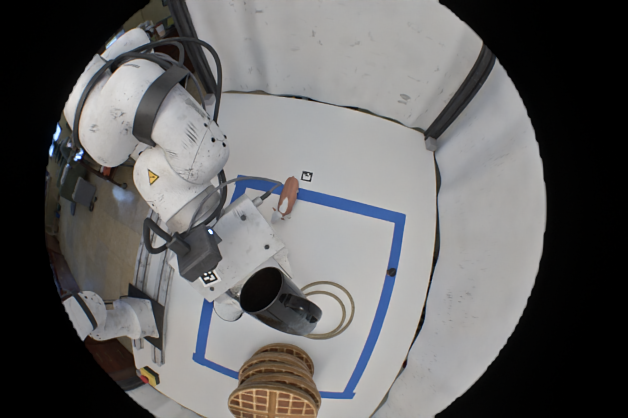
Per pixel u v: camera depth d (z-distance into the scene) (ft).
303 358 1.249
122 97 0.276
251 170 1.842
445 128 1.565
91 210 4.411
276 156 1.876
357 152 1.872
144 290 1.481
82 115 0.220
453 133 1.496
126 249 4.081
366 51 1.267
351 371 1.278
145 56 0.308
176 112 0.402
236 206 0.682
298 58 1.569
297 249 1.627
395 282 1.511
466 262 1.085
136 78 0.282
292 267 1.586
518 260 0.468
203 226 0.483
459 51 0.696
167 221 0.591
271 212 1.722
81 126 0.240
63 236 4.175
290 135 1.943
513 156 0.582
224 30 1.231
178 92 0.419
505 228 0.703
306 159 1.858
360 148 1.885
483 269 0.842
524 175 0.467
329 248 1.622
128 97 0.288
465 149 1.295
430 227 1.635
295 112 2.035
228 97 2.160
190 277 0.411
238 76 1.917
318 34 1.204
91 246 4.083
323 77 1.709
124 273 3.877
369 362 1.296
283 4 0.929
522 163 0.475
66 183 3.207
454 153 1.487
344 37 1.166
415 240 1.608
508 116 0.552
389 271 1.453
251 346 1.387
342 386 1.225
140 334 1.027
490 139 0.898
